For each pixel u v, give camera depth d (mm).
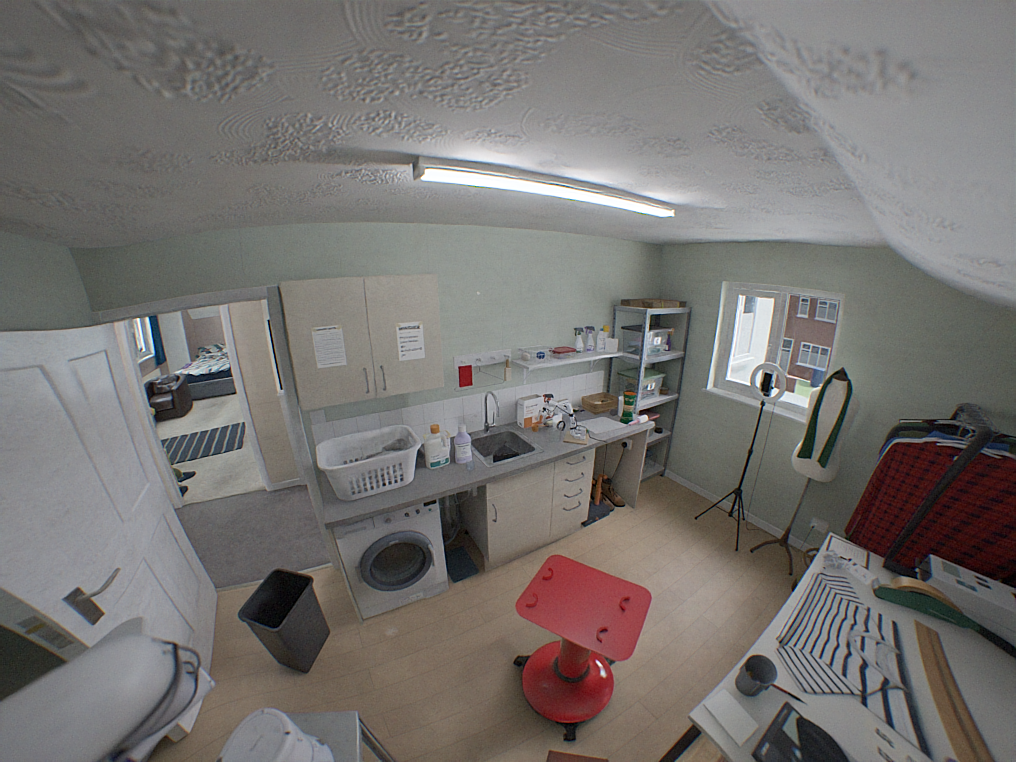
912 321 1373
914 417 1413
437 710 1363
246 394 2871
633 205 1268
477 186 1190
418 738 1201
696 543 2439
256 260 1583
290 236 1633
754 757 615
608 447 3120
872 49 224
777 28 255
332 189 1091
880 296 1505
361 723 804
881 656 796
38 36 308
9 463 741
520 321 2478
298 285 1480
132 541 1108
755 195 1046
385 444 2040
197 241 1402
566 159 900
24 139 462
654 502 2994
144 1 260
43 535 771
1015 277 680
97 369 1105
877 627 870
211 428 4613
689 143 699
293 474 3279
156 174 602
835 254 1722
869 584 1028
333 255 1769
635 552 2419
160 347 5769
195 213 1046
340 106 531
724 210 1365
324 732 719
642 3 275
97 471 999
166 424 4683
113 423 1182
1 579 705
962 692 758
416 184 1131
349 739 712
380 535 1775
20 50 326
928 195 427
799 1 216
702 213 1491
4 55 336
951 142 290
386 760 940
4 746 230
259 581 2070
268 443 3080
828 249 1759
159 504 1483
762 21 257
